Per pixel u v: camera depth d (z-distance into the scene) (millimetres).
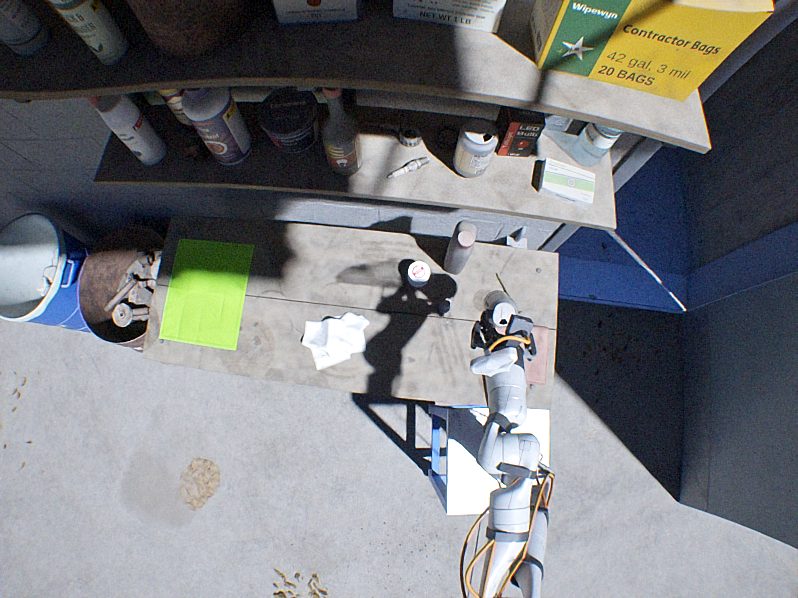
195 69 496
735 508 1470
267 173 810
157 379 2017
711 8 349
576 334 2078
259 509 1893
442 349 1212
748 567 1796
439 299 1242
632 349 2062
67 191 1410
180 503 1886
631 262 2160
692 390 1922
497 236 1508
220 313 1228
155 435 1957
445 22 507
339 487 1923
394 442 1970
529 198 802
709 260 1984
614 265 2150
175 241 1276
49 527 1823
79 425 1952
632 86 490
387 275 1255
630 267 2149
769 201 1526
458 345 1214
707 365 1815
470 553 1854
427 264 1263
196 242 1273
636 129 488
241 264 1259
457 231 1095
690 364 1966
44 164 1183
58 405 1971
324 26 509
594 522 1876
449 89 487
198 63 498
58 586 1760
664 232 2201
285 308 1233
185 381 2018
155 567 1802
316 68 492
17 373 2002
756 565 1798
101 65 504
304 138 776
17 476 1877
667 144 515
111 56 491
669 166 2296
